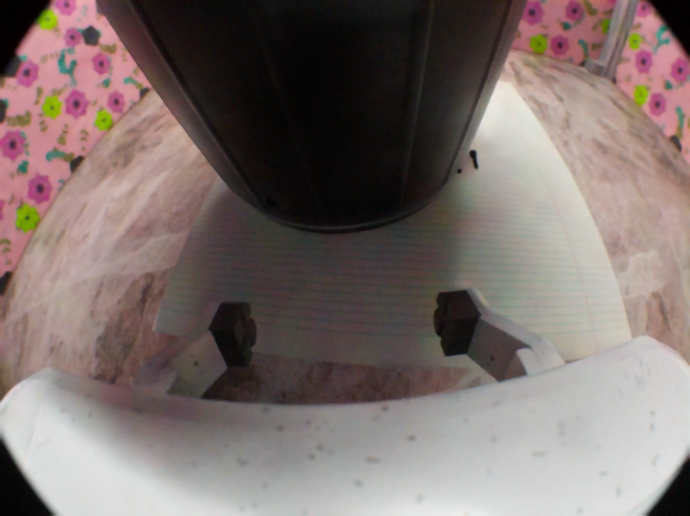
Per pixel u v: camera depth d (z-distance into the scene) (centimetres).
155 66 9.0
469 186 23.5
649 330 14.2
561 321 16.2
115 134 41.8
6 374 15.6
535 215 21.3
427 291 18.7
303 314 18.6
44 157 29.1
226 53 7.9
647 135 29.2
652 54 25.5
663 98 27.2
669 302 14.9
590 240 19.4
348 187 15.6
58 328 19.0
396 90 10.1
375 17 7.0
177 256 22.3
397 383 15.7
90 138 39.4
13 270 24.7
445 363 16.0
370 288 19.2
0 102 16.2
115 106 43.9
